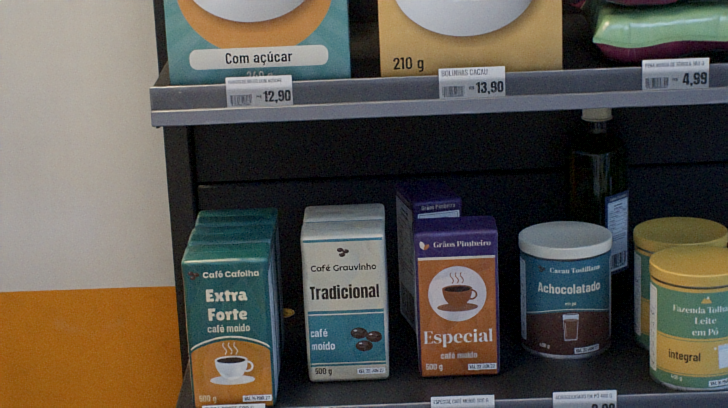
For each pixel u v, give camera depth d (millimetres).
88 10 2012
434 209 1874
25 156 2063
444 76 1654
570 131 2009
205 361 1730
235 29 1653
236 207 2039
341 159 2021
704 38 1651
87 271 2105
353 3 1968
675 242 1809
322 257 1765
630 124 2006
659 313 1740
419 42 1655
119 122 2050
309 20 1649
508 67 1661
